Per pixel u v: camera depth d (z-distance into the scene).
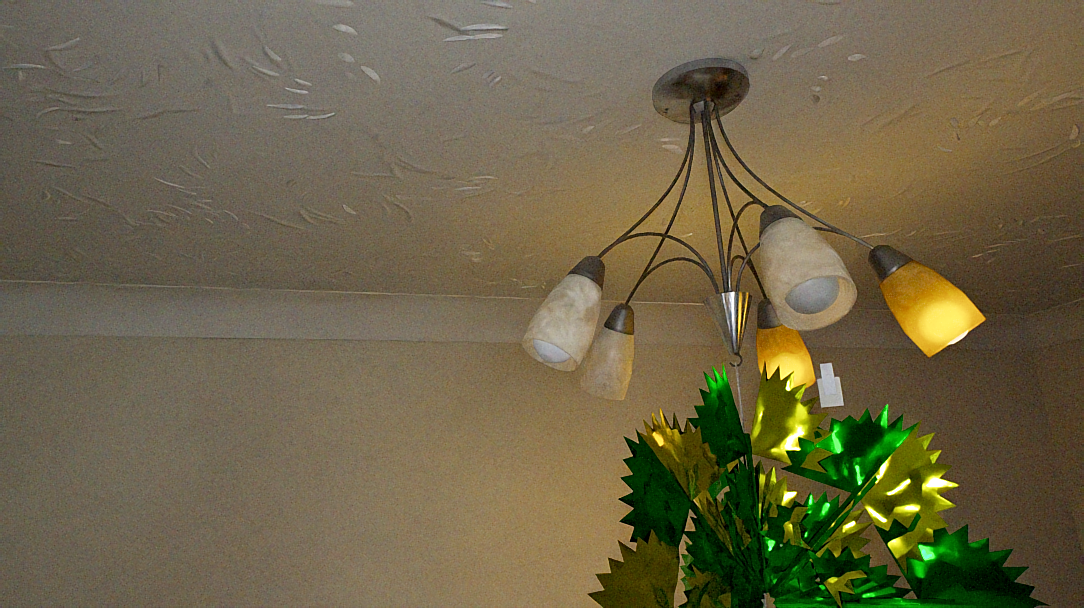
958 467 2.021
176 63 0.785
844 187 1.190
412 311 1.685
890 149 1.067
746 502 0.729
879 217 1.327
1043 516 2.052
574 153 1.030
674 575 0.644
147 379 1.516
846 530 0.701
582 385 0.935
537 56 0.806
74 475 1.429
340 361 1.637
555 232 1.319
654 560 0.635
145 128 0.909
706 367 1.893
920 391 2.062
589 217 1.259
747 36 0.790
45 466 1.420
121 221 1.176
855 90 0.906
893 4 0.750
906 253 1.535
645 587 0.619
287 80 0.826
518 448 1.691
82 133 0.913
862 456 0.713
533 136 0.977
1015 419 2.127
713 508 0.702
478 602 1.567
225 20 0.723
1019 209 1.324
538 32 0.765
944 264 1.624
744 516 0.724
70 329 1.499
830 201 1.244
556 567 1.635
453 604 1.552
